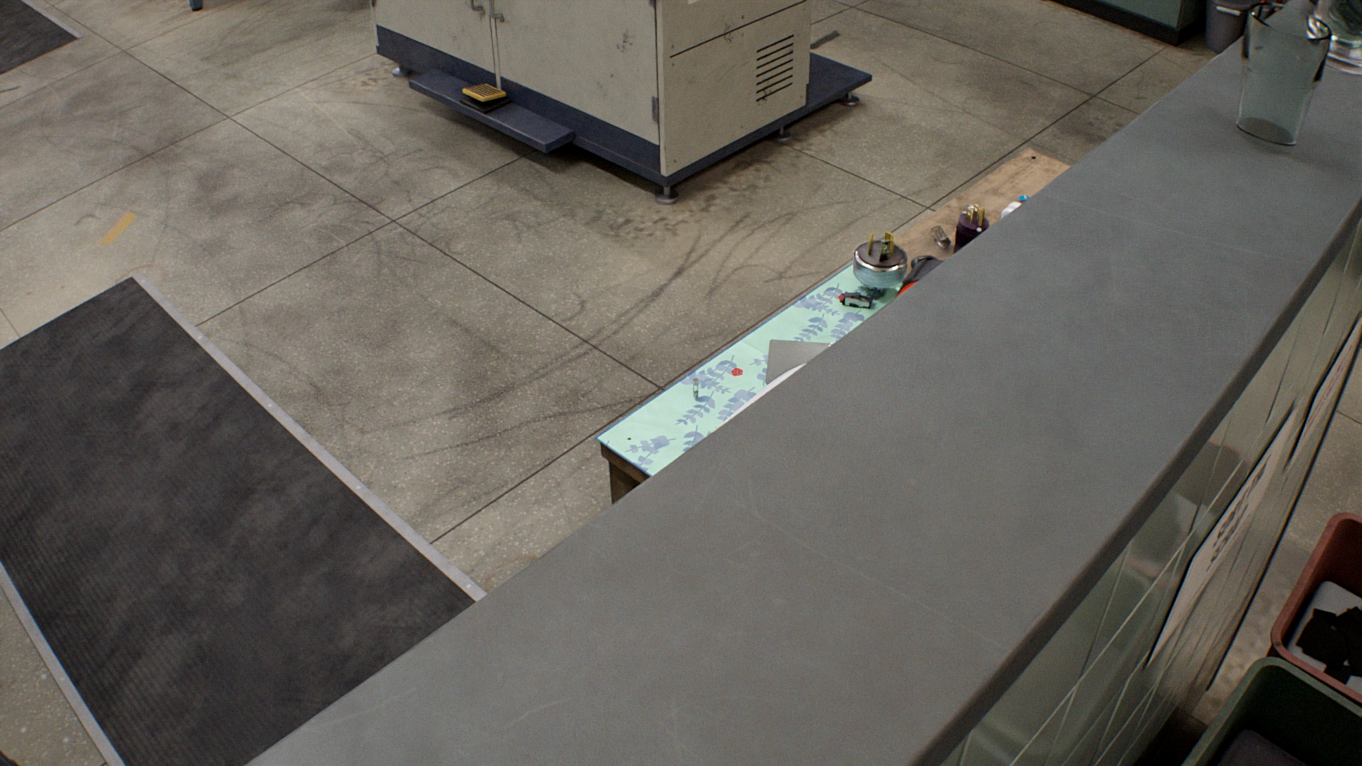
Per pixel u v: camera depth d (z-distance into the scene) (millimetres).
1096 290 565
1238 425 711
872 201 2832
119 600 1883
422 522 2038
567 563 437
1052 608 415
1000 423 492
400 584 1925
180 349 2433
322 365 2382
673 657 403
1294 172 664
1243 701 1223
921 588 424
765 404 504
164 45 3807
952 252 1302
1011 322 546
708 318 2478
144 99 3460
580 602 422
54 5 4306
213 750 1656
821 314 1213
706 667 399
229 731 1686
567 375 2343
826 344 1168
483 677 396
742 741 375
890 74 3393
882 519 451
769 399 506
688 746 374
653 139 2701
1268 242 601
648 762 369
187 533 2011
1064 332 539
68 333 2491
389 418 2252
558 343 2422
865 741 373
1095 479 464
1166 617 846
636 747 374
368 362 2386
